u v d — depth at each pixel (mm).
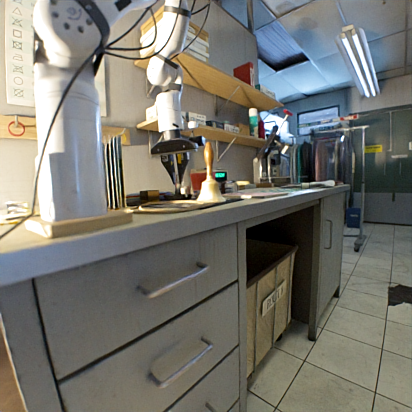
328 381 940
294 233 1230
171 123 615
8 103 707
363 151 2604
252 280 773
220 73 1204
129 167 1086
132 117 1080
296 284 1252
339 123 4399
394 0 1883
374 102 3888
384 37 2503
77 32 266
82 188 299
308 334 1227
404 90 3539
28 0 708
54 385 264
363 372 963
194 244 449
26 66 734
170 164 668
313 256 1167
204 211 446
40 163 249
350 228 3865
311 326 1210
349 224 3904
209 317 496
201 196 578
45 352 257
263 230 1367
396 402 794
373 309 1455
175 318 425
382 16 2113
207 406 496
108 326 320
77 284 286
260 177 1627
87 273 296
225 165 1649
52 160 277
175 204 574
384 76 3579
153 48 937
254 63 1892
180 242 421
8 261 205
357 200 4329
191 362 407
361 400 827
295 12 2156
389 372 941
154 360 386
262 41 2802
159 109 618
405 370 938
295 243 1232
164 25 520
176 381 428
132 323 351
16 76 715
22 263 214
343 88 4201
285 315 1118
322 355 1101
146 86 1119
